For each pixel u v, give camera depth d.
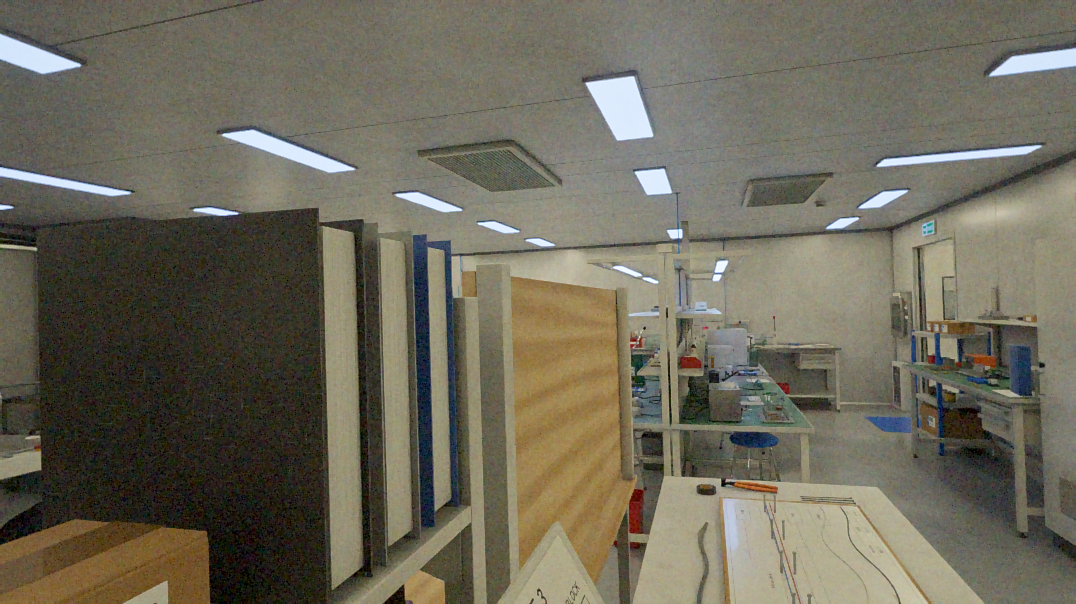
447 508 0.684
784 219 6.898
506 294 0.839
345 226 0.520
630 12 1.910
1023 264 4.726
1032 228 4.579
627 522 2.105
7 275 5.562
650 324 8.951
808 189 4.868
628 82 2.468
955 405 5.338
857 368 8.136
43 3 1.750
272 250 0.463
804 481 3.116
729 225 7.288
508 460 0.825
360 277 0.515
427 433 0.629
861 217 6.926
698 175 4.380
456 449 0.689
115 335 0.497
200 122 2.857
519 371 1.014
